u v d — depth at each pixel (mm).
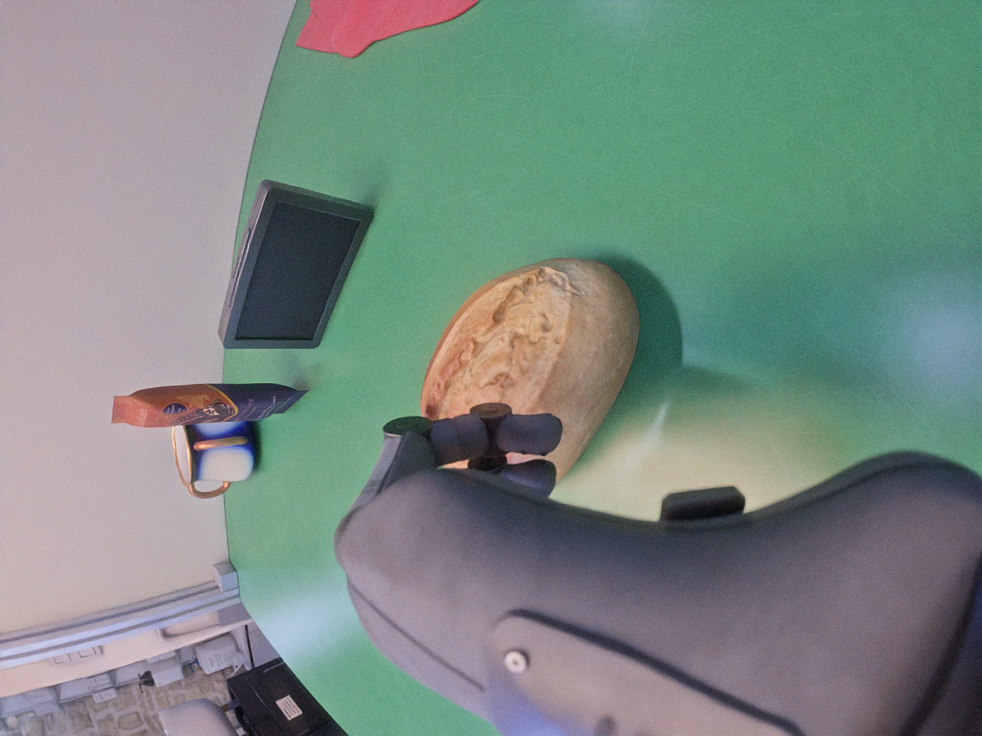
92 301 412
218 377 593
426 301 309
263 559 543
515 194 259
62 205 346
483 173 274
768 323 173
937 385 122
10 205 290
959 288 112
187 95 430
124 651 874
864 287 143
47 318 365
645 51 197
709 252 189
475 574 53
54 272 360
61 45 267
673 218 199
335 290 372
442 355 203
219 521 635
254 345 347
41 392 372
